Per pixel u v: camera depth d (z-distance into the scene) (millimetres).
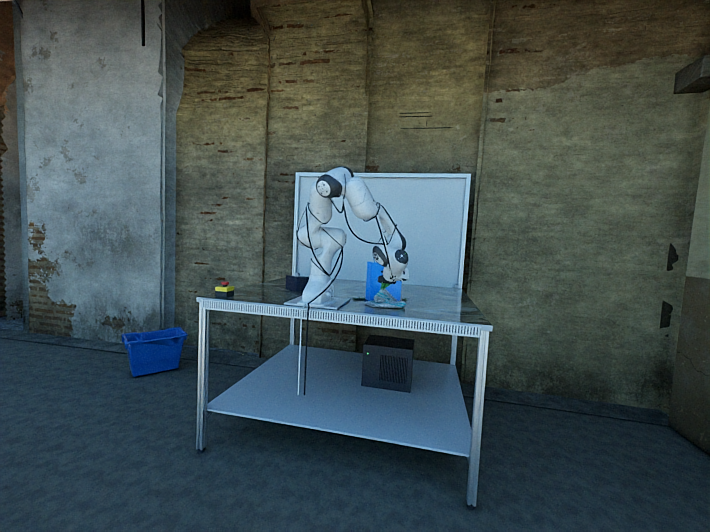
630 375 2572
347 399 1962
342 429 1648
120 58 3187
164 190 3182
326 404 1889
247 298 1729
